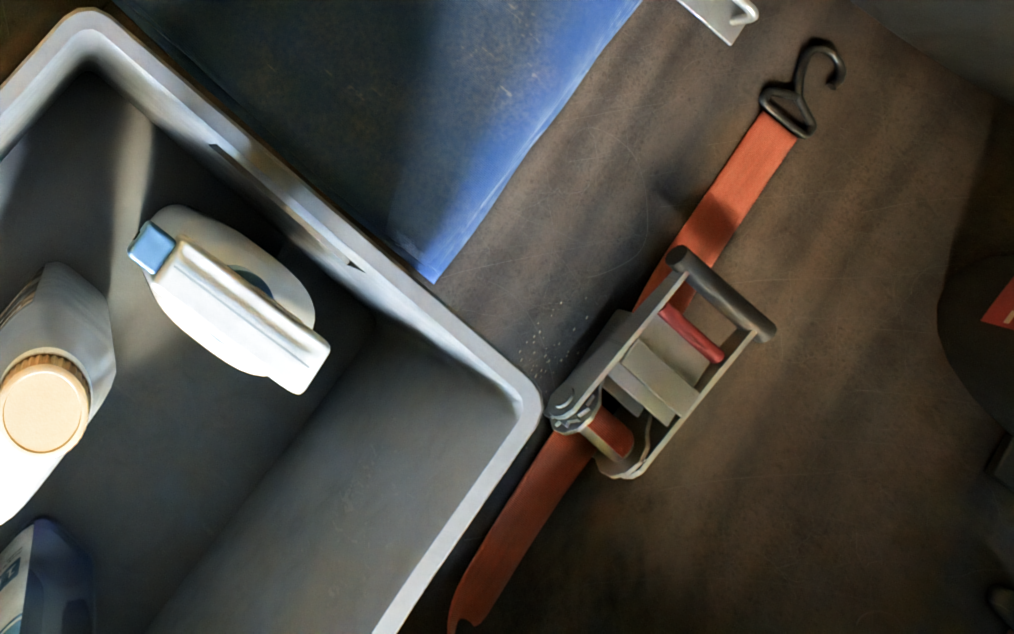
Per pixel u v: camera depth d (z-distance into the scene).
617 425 0.582
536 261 0.634
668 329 0.592
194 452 0.575
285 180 0.407
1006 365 0.627
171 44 0.634
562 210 0.643
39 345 0.390
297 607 0.432
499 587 0.587
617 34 0.673
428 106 0.641
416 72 0.646
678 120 0.666
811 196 0.666
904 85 0.691
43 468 0.390
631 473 0.577
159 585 0.557
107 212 0.597
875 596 0.618
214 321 0.329
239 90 0.628
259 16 0.639
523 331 0.624
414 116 0.638
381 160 0.628
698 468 0.619
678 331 0.587
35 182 0.596
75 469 0.565
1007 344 0.627
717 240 0.650
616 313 0.630
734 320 0.588
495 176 0.636
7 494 0.392
